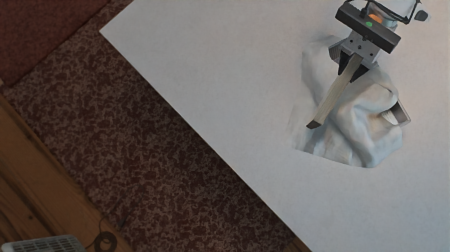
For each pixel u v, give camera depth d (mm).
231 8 1190
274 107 1109
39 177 1790
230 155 1080
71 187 1773
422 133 1076
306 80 1098
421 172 1050
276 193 1051
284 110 1106
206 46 1163
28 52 1933
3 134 1846
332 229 1023
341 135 1064
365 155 1023
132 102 1855
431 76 1114
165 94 1131
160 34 1178
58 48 1938
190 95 1127
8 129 1851
